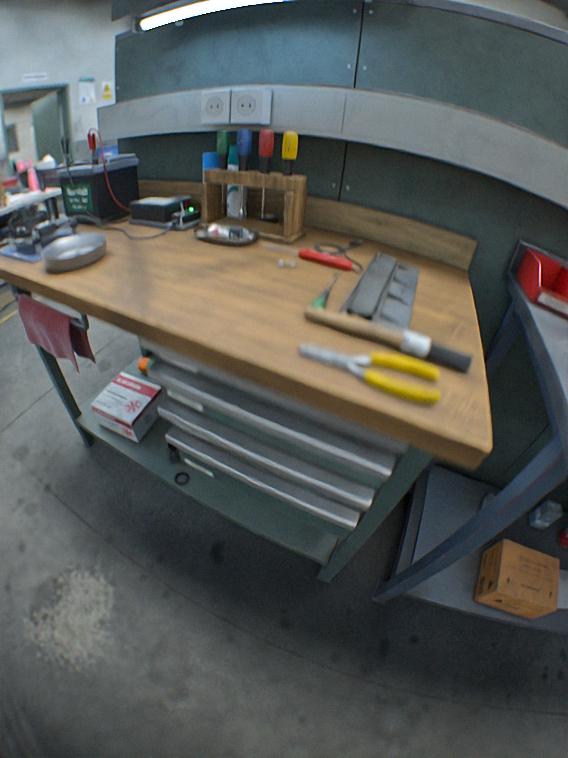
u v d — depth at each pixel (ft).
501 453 3.149
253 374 1.248
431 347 1.247
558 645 2.067
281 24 1.649
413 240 2.342
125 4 1.299
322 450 1.499
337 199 2.466
